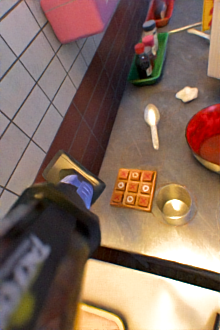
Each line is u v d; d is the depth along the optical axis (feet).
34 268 0.209
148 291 1.138
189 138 1.353
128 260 2.934
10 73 1.005
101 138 2.016
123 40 2.611
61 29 1.256
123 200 1.464
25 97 1.097
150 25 2.279
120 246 1.338
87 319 1.165
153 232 1.312
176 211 1.331
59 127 1.383
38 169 1.200
